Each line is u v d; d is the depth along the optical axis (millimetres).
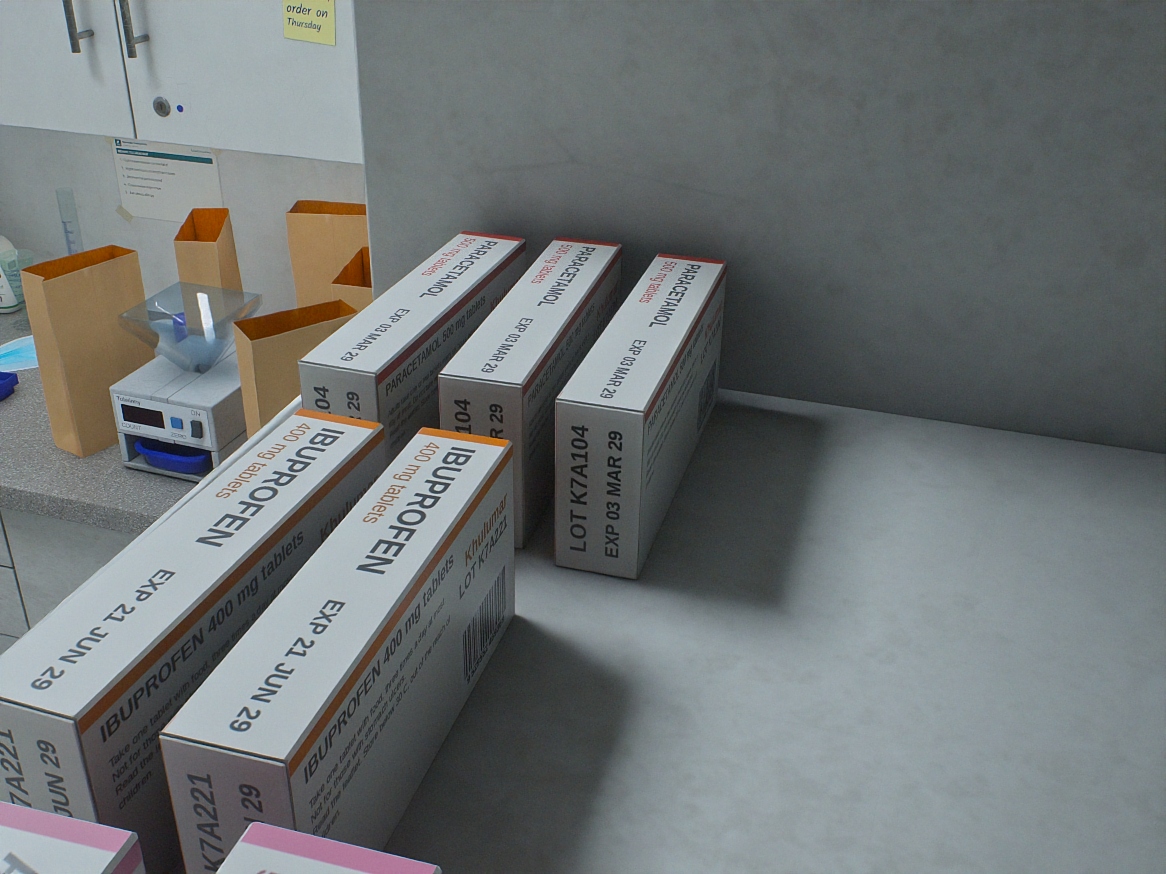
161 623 211
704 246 383
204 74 1692
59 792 200
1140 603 302
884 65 343
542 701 267
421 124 392
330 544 233
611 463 292
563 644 284
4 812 154
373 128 398
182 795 192
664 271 363
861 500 342
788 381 396
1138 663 282
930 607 299
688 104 364
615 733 258
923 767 251
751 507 338
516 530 315
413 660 229
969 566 315
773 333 390
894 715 265
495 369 302
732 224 377
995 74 335
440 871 148
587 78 369
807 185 365
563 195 389
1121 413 368
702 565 313
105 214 2249
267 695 195
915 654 283
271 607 216
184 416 1711
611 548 304
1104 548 323
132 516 1704
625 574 306
